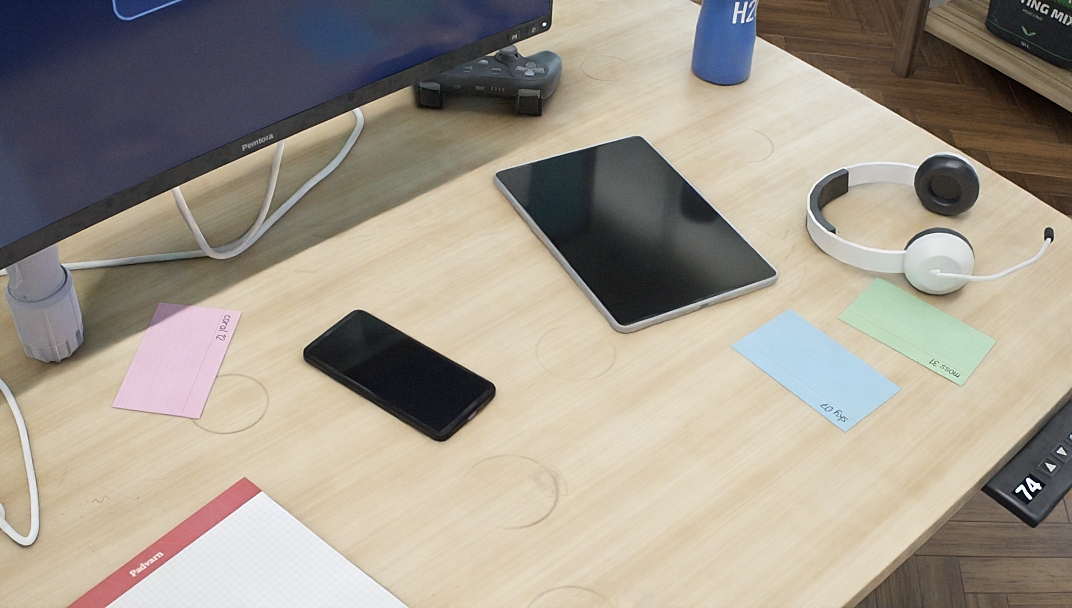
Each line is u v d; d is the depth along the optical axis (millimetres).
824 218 1190
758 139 1284
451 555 876
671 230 1150
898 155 1280
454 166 1220
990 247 1172
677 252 1126
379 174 1205
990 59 2677
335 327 1031
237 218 1145
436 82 1266
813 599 859
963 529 1850
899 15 3090
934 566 1796
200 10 849
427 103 1284
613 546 889
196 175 930
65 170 840
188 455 929
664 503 921
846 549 894
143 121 867
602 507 915
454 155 1234
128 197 894
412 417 961
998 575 1784
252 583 838
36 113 796
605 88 1341
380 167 1214
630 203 1177
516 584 860
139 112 860
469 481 927
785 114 1324
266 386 988
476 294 1083
